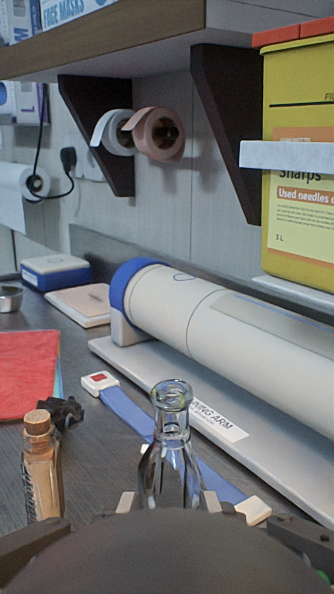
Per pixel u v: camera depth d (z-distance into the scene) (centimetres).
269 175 37.9
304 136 34.4
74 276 94.2
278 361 42.4
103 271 95.8
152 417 51.8
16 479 42.6
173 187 75.8
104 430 49.5
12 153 132.6
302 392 40.2
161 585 5.6
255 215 57.5
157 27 44.5
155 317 57.1
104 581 5.9
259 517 37.5
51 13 66.8
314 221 35.3
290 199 36.6
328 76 31.8
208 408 50.6
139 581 5.8
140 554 6.6
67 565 6.9
